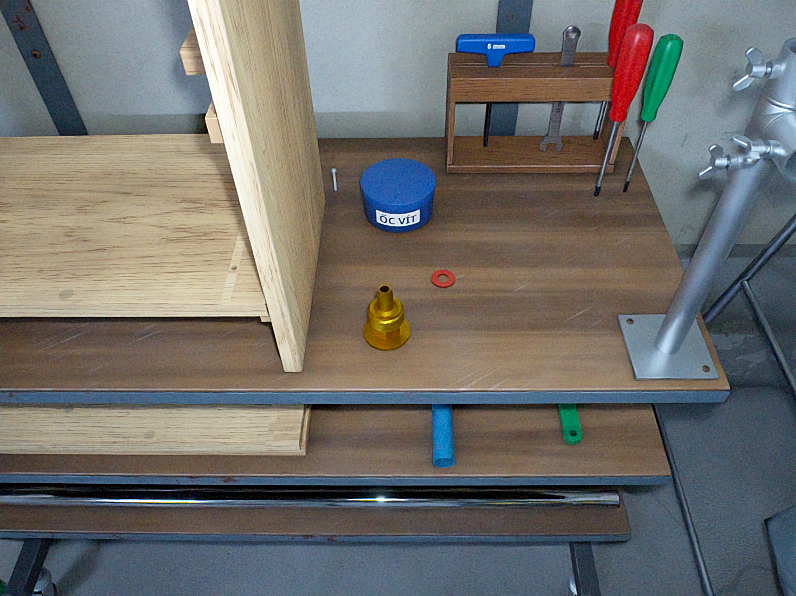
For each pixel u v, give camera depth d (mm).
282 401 609
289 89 548
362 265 706
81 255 579
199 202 627
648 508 1163
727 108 838
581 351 622
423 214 732
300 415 752
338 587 1078
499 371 608
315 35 768
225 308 539
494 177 809
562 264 703
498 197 782
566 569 1092
